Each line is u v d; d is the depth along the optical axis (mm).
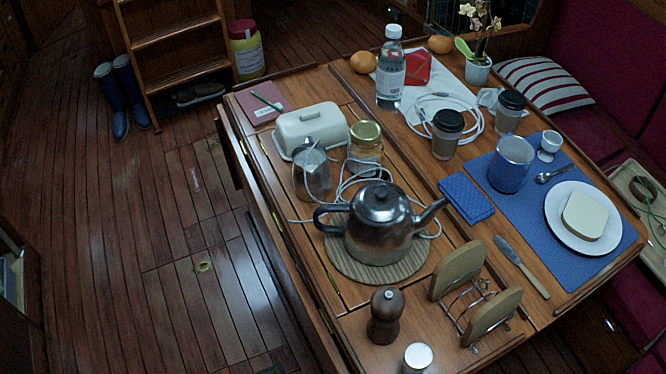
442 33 1810
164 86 1948
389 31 843
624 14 1194
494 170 809
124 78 1987
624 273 1014
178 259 1614
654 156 1279
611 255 726
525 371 1283
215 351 1373
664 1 1040
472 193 824
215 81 2349
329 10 2876
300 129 880
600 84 1421
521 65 1471
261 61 2290
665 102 1163
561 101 1377
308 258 756
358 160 824
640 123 1303
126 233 1694
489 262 716
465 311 619
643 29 1141
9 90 2342
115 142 2069
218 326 1434
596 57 1388
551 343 1338
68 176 1927
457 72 1107
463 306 686
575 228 747
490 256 745
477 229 783
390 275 718
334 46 2542
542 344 1340
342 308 693
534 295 689
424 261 735
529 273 710
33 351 1215
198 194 1821
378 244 681
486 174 866
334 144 923
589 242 741
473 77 1046
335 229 744
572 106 1401
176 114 2182
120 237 1681
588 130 1381
